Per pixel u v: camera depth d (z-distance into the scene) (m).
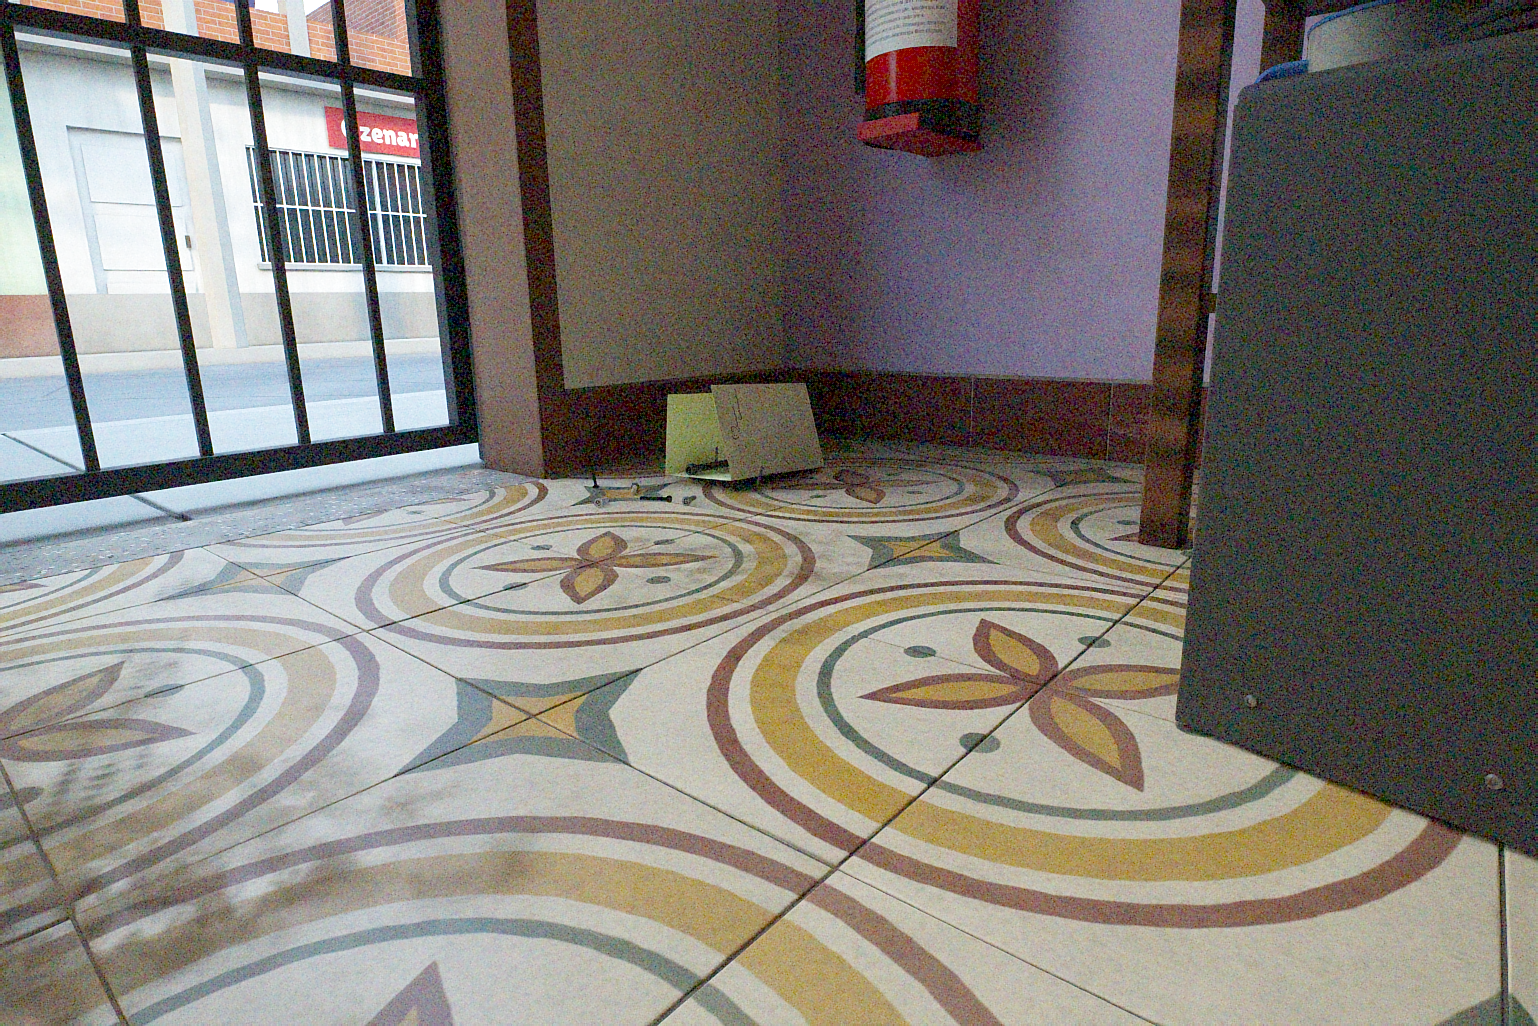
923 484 1.005
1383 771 0.342
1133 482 0.994
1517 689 0.301
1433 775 0.328
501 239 1.045
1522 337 0.283
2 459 1.376
